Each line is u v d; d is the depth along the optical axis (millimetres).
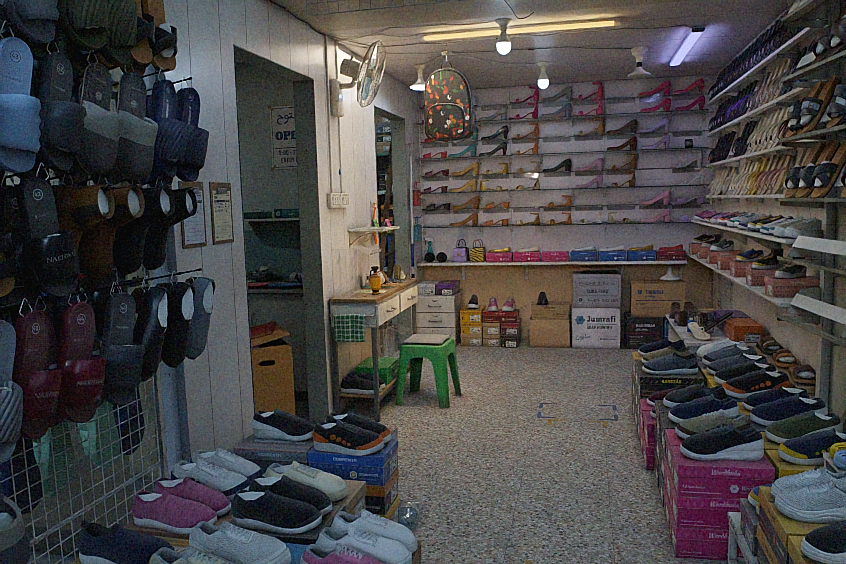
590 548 2613
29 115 1448
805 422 2629
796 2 2847
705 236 5823
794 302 3003
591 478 3272
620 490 3125
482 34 4158
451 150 6504
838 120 2469
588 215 6285
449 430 4032
